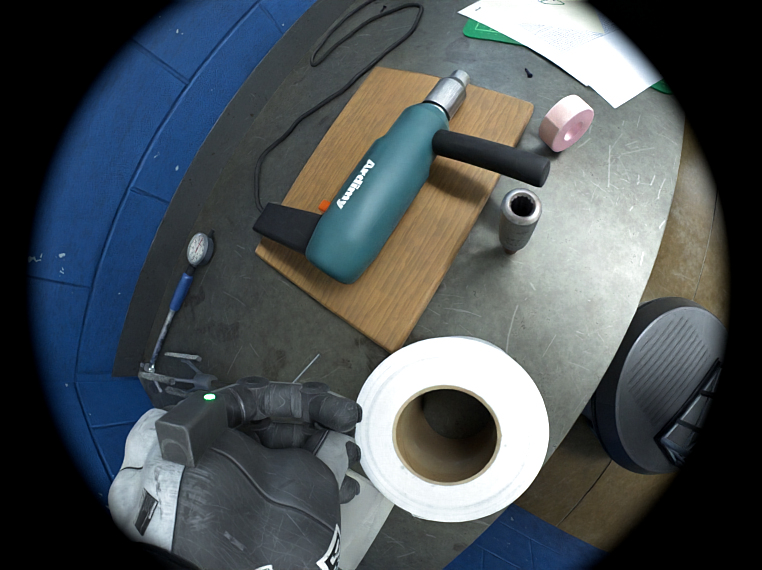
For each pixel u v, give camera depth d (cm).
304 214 32.1
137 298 46.6
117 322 44.9
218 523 6.9
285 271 37.8
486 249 30.9
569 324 26.6
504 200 20.3
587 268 26.6
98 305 39.9
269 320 39.9
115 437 37.1
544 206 29.2
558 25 30.1
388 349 31.3
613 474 79.5
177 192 44.5
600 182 26.9
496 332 29.3
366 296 33.1
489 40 34.5
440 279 30.9
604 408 67.8
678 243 82.5
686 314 58.1
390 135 27.7
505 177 31.2
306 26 44.3
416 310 30.9
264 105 49.3
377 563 28.8
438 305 31.9
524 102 29.6
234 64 39.7
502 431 18.2
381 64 40.8
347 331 35.4
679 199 83.3
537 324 27.8
